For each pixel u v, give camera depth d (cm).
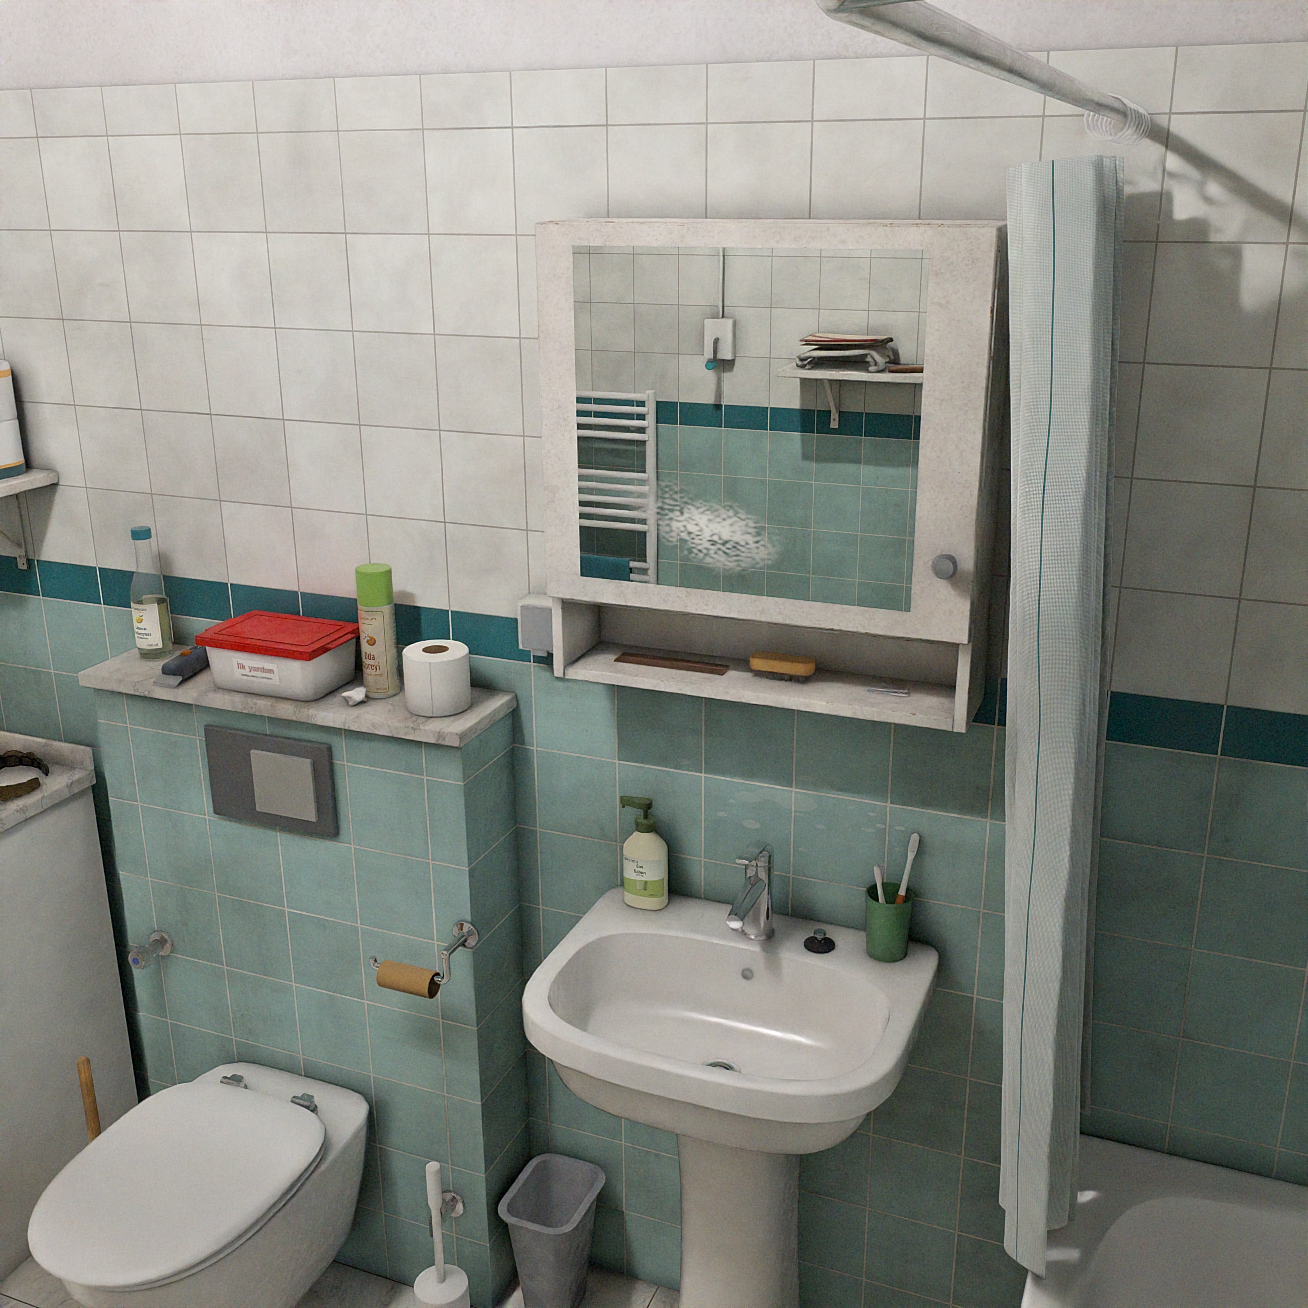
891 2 44.4
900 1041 190.6
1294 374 172.3
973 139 178.3
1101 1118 213.1
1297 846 189.5
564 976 210.1
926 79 178.3
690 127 191.7
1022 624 156.8
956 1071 220.4
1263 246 169.4
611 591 199.8
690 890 229.3
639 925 220.4
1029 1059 170.9
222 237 226.0
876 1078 183.0
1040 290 145.7
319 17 208.7
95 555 257.3
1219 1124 206.0
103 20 223.2
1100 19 169.5
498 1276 253.4
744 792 219.9
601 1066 189.7
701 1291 221.7
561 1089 253.0
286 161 217.3
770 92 186.2
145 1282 201.4
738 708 215.8
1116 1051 208.8
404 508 228.3
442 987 233.7
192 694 232.7
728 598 193.1
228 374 233.6
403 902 231.4
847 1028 208.6
